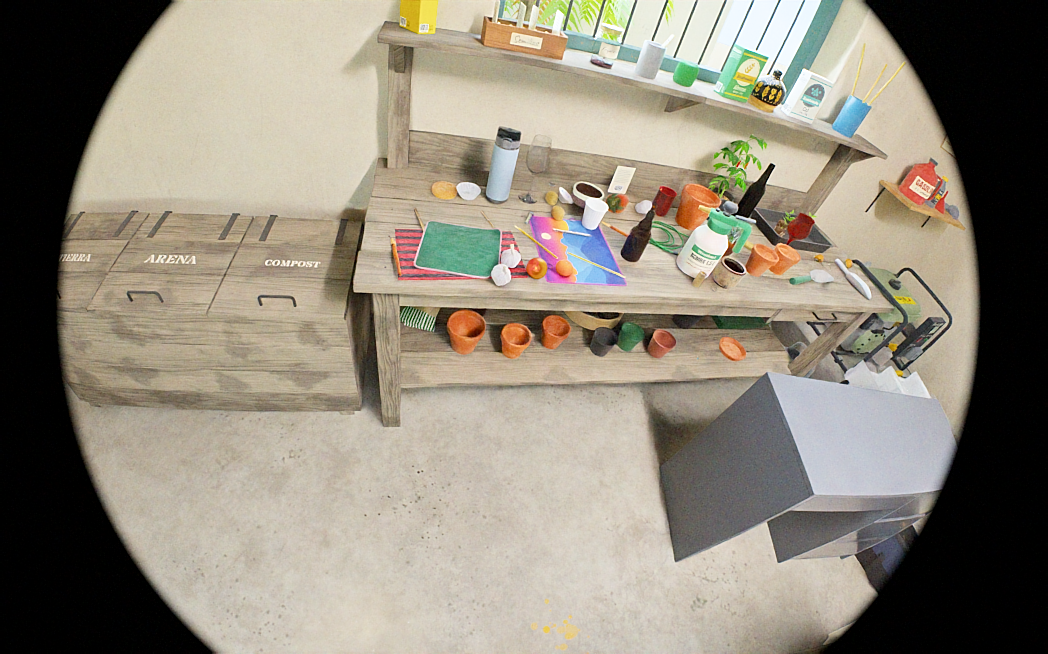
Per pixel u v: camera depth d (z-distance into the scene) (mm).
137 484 1229
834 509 1031
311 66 1176
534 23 1080
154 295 1075
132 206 1372
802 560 1548
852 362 2222
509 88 1333
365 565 1268
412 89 1286
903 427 1171
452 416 1725
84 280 1039
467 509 1472
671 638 1276
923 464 1072
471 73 1278
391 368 1333
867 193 1913
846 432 1107
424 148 1421
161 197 1378
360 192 1529
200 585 1085
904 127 1622
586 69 1137
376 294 1077
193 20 989
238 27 1045
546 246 1258
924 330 1979
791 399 1157
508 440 1701
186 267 1174
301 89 1220
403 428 1641
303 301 1186
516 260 1122
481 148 1454
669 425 1922
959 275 2146
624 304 1285
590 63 1199
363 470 1489
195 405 1416
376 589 1225
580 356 1711
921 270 2441
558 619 1269
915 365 2464
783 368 1929
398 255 1085
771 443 1135
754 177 1751
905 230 2180
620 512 1578
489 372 1558
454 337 1489
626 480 1681
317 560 1242
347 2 1065
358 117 1323
